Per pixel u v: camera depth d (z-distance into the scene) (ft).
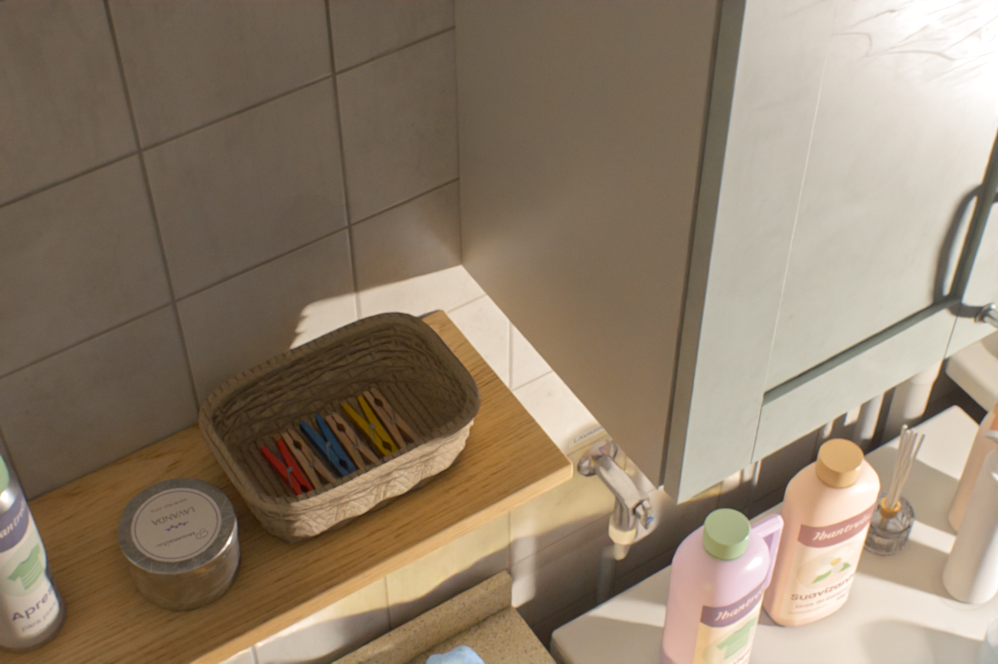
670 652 5.424
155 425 4.207
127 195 3.642
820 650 5.717
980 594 5.780
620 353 3.815
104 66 3.376
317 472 4.117
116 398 4.058
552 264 3.941
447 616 5.532
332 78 3.754
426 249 4.350
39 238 3.582
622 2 3.139
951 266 3.955
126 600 3.919
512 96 3.742
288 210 3.959
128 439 4.184
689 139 3.135
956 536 5.730
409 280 4.396
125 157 3.567
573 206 3.705
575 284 3.873
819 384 3.918
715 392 3.654
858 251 3.649
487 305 4.667
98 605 3.910
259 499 3.825
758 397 3.785
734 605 5.098
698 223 3.255
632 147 3.346
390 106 3.919
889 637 5.750
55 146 3.441
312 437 4.177
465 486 4.138
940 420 6.404
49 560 3.998
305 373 4.196
